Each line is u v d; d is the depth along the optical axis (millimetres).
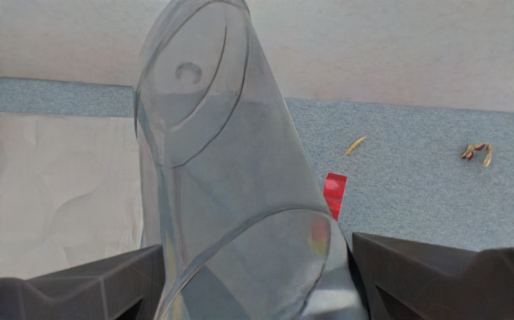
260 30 509
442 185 447
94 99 510
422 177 451
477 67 520
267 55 547
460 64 519
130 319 115
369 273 122
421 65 529
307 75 573
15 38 583
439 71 534
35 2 516
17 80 528
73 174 482
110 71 622
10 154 496
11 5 526
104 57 594
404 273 99
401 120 472
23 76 664
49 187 478
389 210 443
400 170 455
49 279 97
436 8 449
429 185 448
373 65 539
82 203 471
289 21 490
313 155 468
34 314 75
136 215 462
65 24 544
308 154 468
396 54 517
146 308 122
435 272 85
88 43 572
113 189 473
